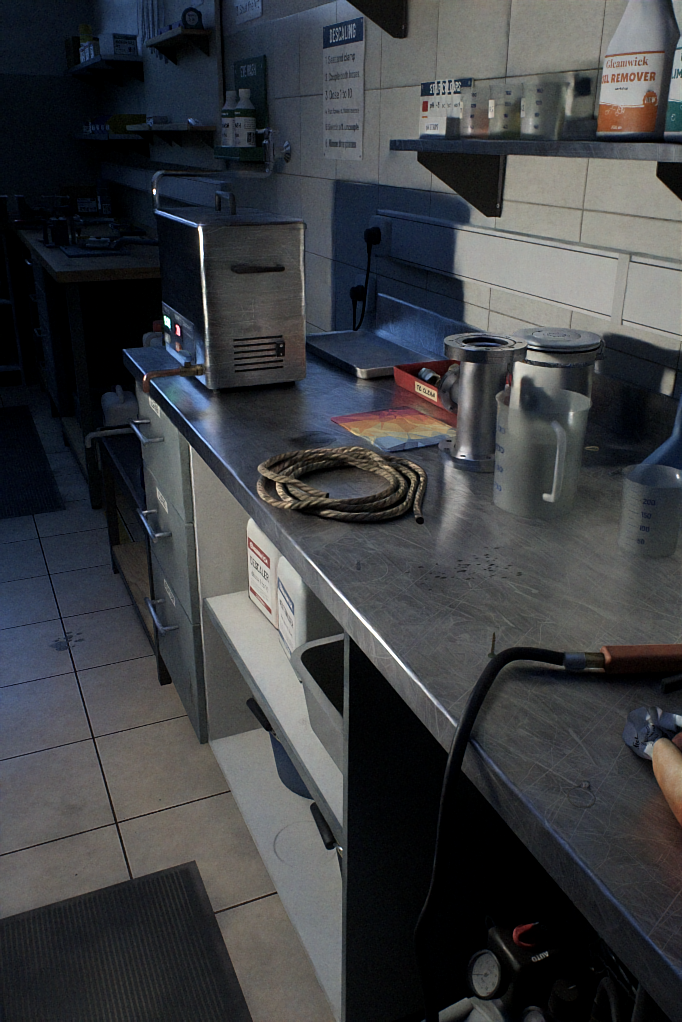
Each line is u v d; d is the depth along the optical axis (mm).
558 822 591
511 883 1277
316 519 1053
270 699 1410
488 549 980
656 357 1287
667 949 499
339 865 1443
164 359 1791
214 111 2993
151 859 1710
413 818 1142
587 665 752
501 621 835
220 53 2883
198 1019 1398
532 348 1262
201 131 3026
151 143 3881
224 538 1684
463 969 1306
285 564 1462
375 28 1915
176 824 1797
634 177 1272
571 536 1014
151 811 1831
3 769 1948
